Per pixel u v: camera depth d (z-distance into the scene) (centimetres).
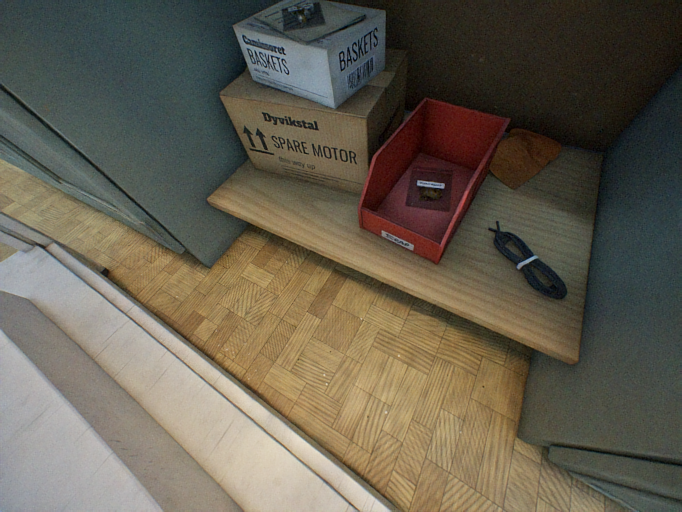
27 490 25.3
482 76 55.5
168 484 26.8
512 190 52.3
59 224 78.8
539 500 40.0
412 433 45.3
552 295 39.4
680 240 28.3
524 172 54.4
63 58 34.0
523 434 41.9
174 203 52.3
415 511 40.3
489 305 40.7
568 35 45.5
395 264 45.8
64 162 39.4
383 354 52.4
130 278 66.8
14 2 30.1
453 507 40.2
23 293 48.9
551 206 49.5
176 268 67.3
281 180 59.2
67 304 47.0
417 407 47.2
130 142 42.5
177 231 55.0
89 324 44.6
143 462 27.4
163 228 52.9
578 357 36.0
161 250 70.7
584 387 32.8
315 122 44.8
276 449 33.3
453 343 52.4
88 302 46.8
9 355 32.3
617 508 39.1
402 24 55.4
